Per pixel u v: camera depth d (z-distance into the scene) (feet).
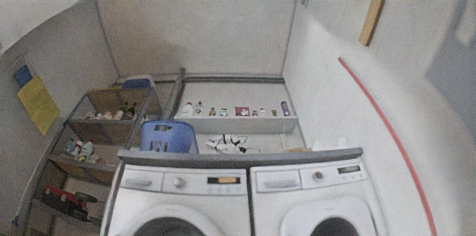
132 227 1.714
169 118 5.767
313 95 4.804
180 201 2.193
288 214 1.982
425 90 1.428
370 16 2.167
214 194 2.303
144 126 2.996
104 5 4.838
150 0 5.140
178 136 2.932
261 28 6.333
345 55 3.187
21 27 1.484
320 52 4.254
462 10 0.363
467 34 0.658
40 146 2.835
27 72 2.167
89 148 3.706
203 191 2.317
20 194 1.738
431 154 1.309
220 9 5.721
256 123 5.168
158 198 2.181
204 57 7.123
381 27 2.067
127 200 2.079
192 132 3.232
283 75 7.654
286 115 5.272
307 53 5.068
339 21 3.222
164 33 6.177
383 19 1.981
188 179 2.424
